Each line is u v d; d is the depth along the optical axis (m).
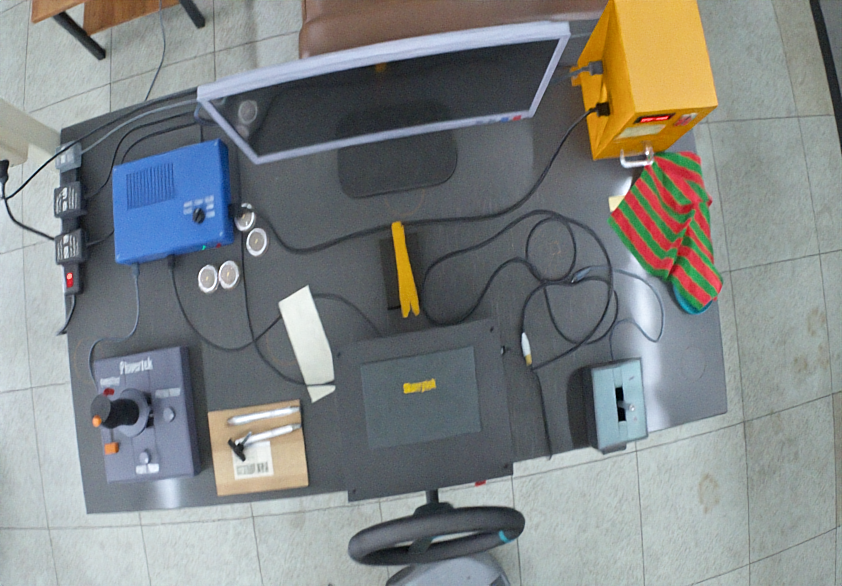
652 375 1.111
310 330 1.118
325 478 1.106
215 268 1.124
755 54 1.897
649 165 1.104
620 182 1.129
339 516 1.831
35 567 1.823
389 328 1.118
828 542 1.809
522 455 1.105
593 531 1.823
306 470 1.102
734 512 1.821
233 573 1.823
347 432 0.988
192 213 1.071
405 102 0.921
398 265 1.090
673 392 1.109
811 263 1.859
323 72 0.764
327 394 1.113
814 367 1.841
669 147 1.132
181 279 1.125
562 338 1.115
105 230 1.131
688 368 1.111
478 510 0.881
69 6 1.499
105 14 1.764
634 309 1.117
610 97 0.982
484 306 1.119
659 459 1.832
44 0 1.492
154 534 1.830
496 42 0.759
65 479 1.839
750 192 1.872
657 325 1.115
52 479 1.839
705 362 1.111
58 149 1.082
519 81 0.904
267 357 1.117
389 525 0.878
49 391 1.854
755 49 1.898
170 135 1.139
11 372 1.858
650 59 0.886
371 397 0.988
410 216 1.128
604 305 1.118
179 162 1.076
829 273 1.857
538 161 1.131
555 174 1.130
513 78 0.890
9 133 0.938
